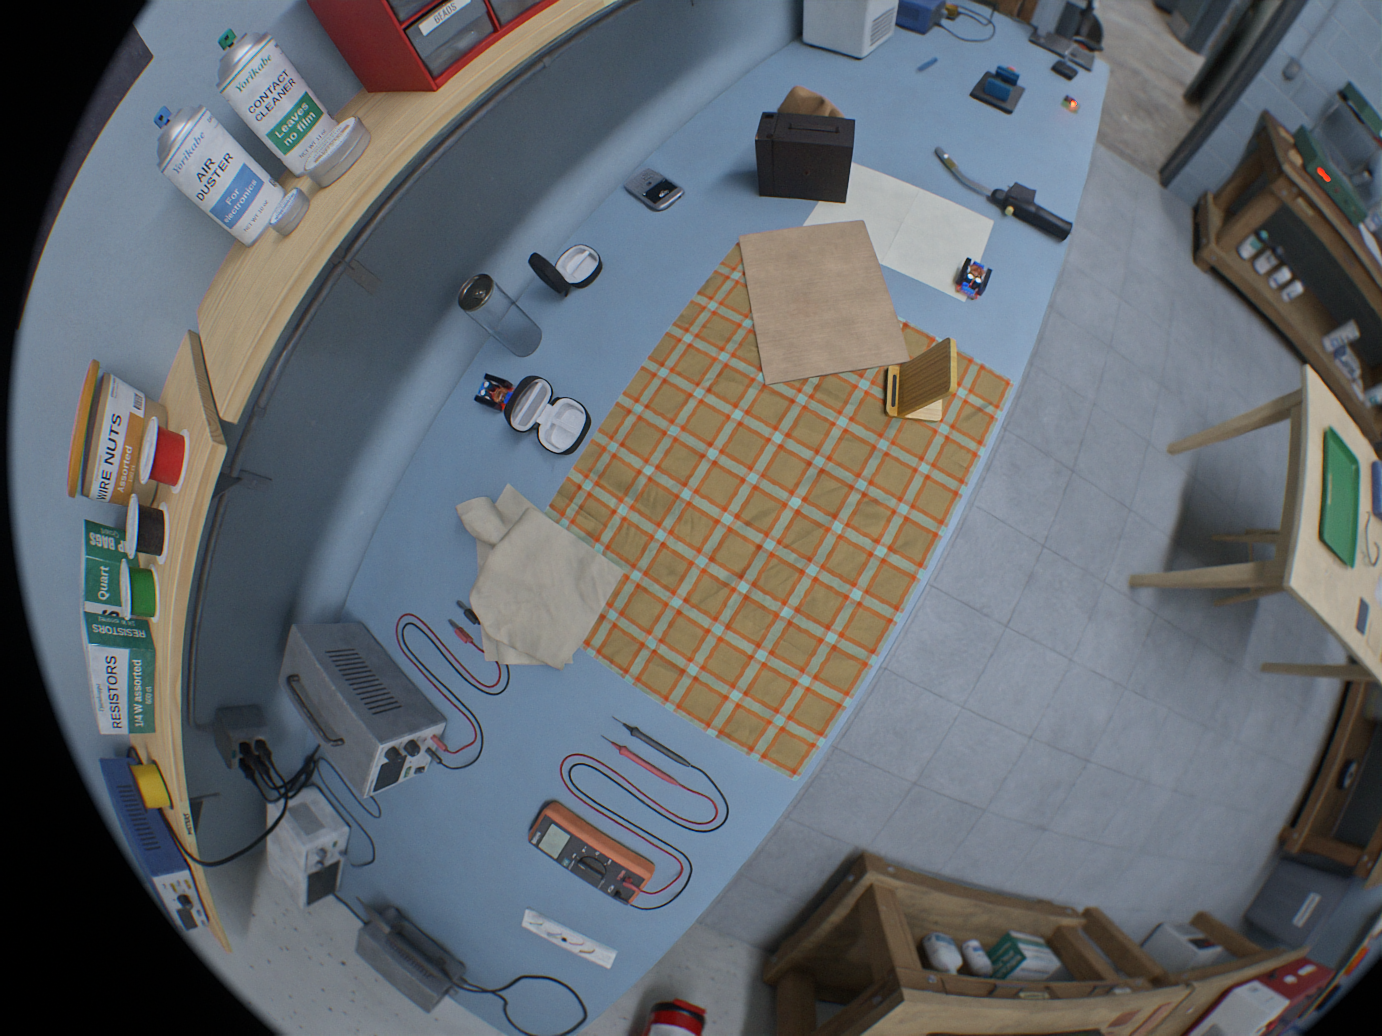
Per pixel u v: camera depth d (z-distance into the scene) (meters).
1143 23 2.809
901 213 0.740
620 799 0.503
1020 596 1.388
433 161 0.410
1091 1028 0.313
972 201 0.753
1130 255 1.764
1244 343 1.664
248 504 0.338
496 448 0.632
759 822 0.499
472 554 0.590
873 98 0.833
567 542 0.593
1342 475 0.712
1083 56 0.942
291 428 0.386
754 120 0.808
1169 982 0.395
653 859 0.478
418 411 0.613
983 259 0.717
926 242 0.723
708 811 0.503
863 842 1.175
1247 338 1.673
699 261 0.711
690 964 0.845
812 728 0.536
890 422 0.641
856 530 0.603
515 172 0.551
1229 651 1.289
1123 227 1.812
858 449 0.631
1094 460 1.506
